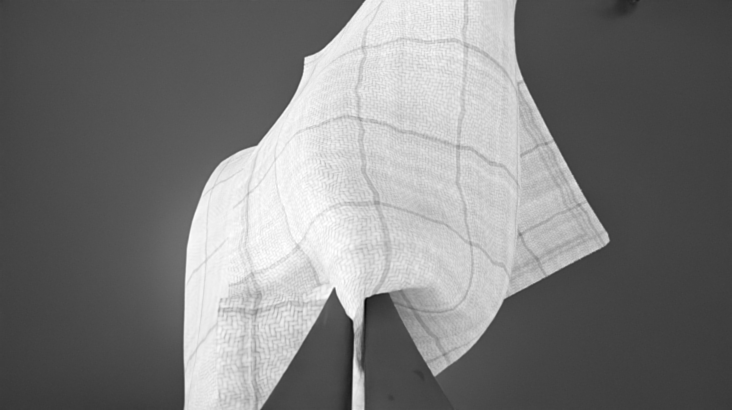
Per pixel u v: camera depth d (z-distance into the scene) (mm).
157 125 196
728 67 209
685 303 189
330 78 130
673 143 202
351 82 125
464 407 179
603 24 211
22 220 187
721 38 212
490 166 129
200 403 119
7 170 191
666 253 193
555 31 210
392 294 108
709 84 207
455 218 113
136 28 204
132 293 183
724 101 206
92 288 183
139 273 185
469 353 183
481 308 116
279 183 120
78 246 186
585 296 188
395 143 117
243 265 122
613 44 209
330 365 73
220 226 150
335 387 69
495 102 132
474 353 183
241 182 147
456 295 103
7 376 176
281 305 97
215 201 161
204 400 118
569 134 201
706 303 189
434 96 125
